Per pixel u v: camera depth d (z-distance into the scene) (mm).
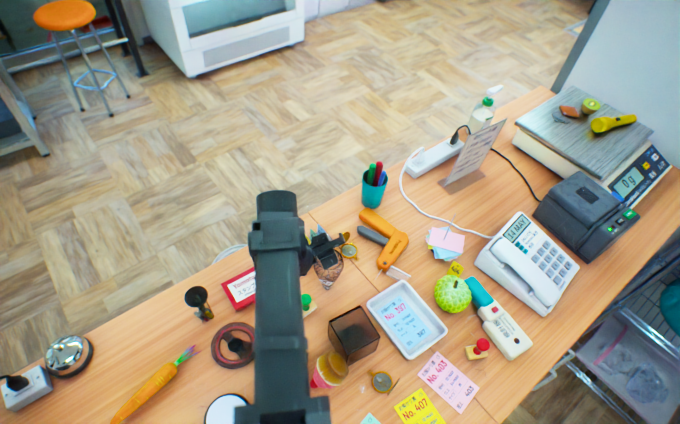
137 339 835
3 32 2795
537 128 1214
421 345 868
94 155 2386
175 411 756
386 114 2820
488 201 1149
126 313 869
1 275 1864
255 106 2776
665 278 1416
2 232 2010
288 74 3044
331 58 3225
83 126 2537
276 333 410
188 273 1943
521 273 914
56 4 2233
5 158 2323
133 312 871
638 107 1331
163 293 904
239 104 2778
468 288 922
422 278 977
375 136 2665
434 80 3131
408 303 928
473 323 912
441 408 794
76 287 1855
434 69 3231
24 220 2064
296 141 2581
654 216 1159
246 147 2516
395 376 827
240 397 753
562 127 1227
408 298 935
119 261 1956
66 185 2228
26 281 1854
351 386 809
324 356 778
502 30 3747
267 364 385
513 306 946
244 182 2333
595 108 1244
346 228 1054
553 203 1039
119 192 2224
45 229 2039
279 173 2397
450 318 916
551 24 3908
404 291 943
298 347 397
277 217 570
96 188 2230
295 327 416
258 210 603
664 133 1305
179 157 2423
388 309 913
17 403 720
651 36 1214
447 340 883
